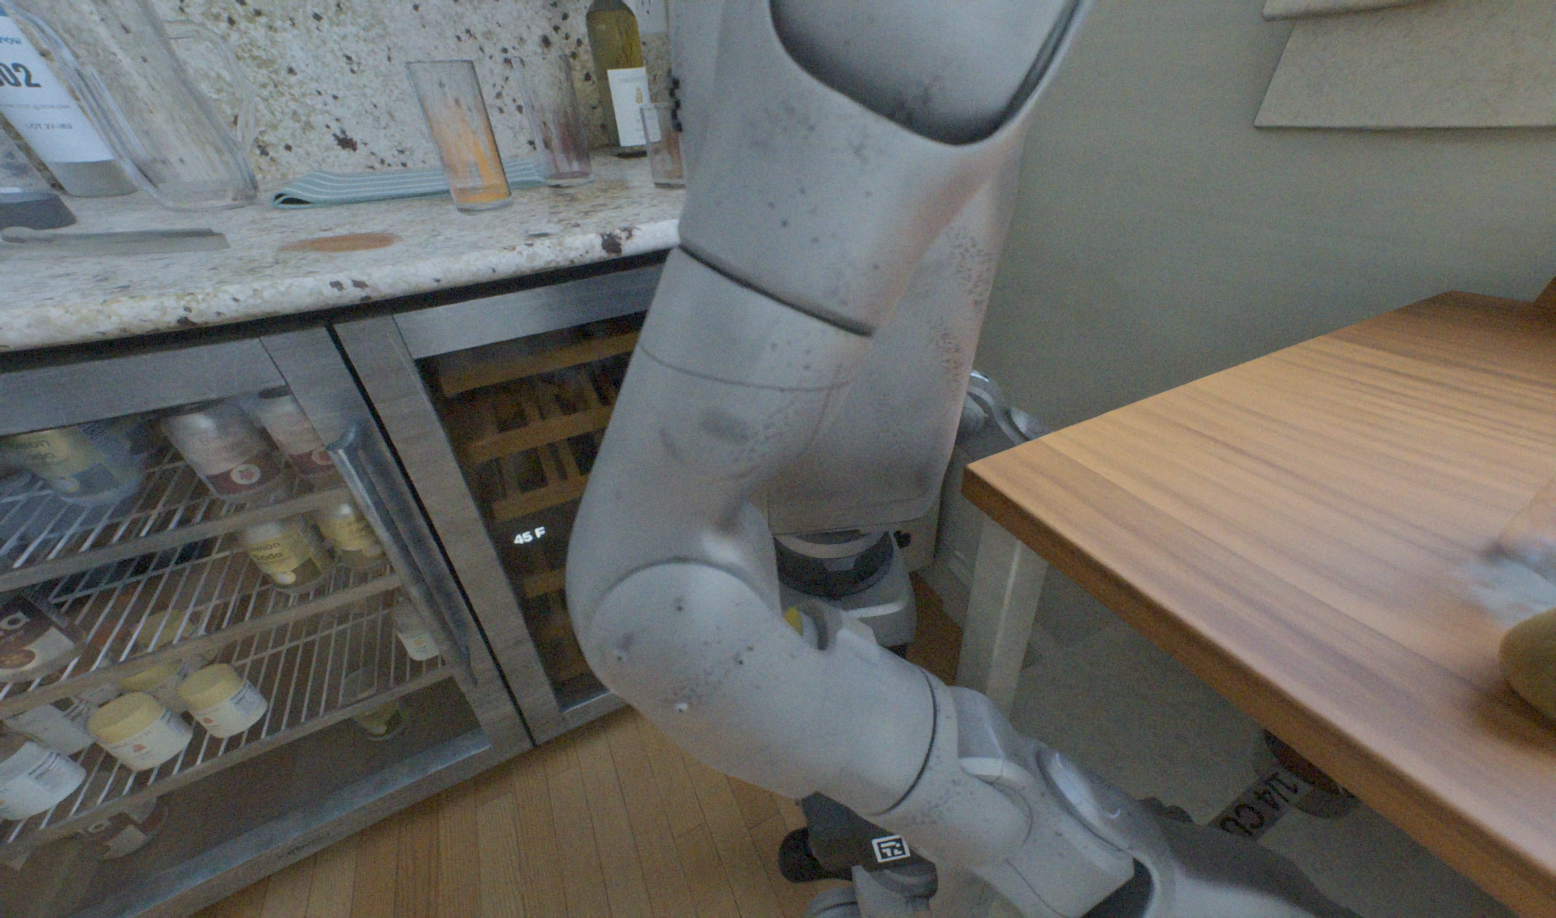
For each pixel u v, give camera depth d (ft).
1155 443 1.263
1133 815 0.858
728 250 0.495
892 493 1.109
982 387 1.670
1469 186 1.741
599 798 3.563
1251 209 2.133
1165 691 1.681
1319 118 1.893
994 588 1.333
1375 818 1.437
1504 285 1.738
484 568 2.764
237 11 3.014
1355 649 0.859
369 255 2.059
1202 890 0.853
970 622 1.457
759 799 3.497
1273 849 1.387
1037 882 0.804
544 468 3.231
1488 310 1.632
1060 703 1.662
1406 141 1.808
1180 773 1.510
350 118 3.318
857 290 0.507
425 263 1.985
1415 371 1.424
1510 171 1.685
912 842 0.799
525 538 3.011
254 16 3.039
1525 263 1.703
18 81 2.692
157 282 1.875
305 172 3.346
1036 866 0.802
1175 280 2.402
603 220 2.312
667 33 3.736
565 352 2.671
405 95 3.364
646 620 0.621
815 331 0.516
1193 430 1.292
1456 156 1.745
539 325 2.352
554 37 3.514
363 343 2.134
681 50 0.708
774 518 1.139
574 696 3.509
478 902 3.209
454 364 3.639
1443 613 0.904
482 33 3.379
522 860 3.340
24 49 2.698
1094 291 2.712
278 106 3.197
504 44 3.436
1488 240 1.739
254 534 2.605
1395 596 0.928
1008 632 1.381
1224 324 2.298
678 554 0.629
